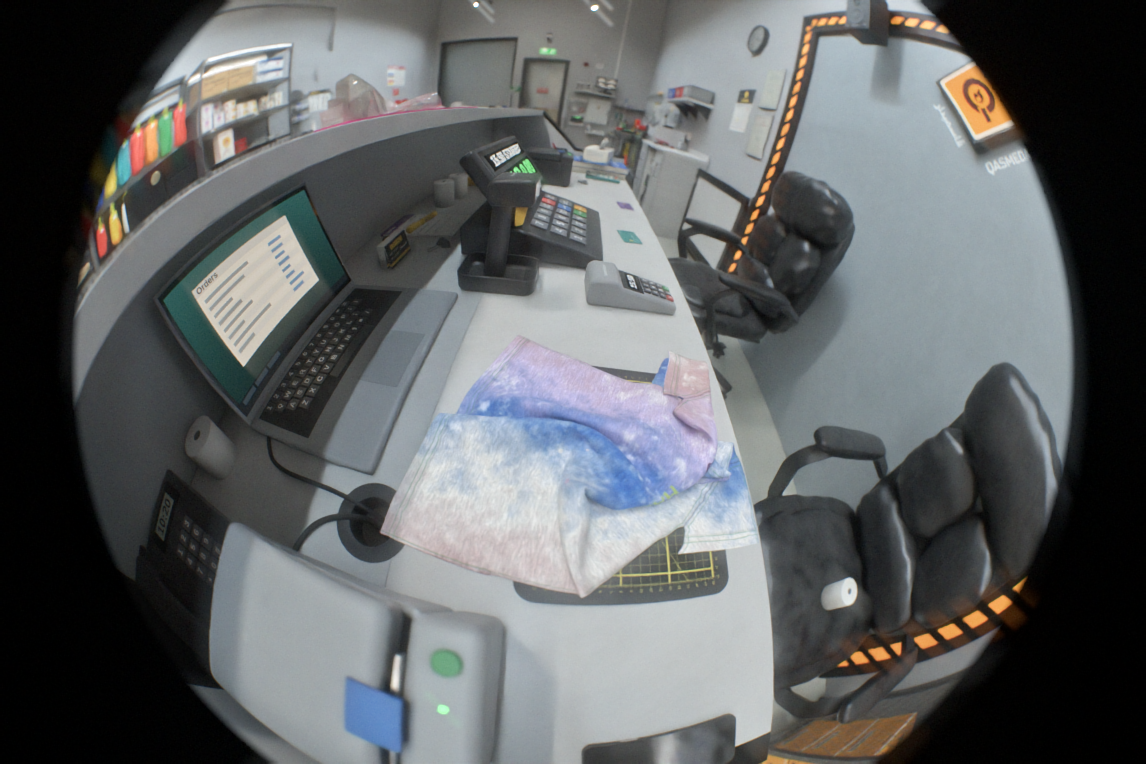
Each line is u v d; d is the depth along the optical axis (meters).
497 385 0.384
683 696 0.154
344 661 0.070
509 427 0.321
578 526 0.242
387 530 0.236
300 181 0.340
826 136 0.894
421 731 0.057
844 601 0.316
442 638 0.102
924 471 0.349
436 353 0.409
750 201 1.725
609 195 1.107
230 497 0.187
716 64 1.872
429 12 2.708
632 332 0.501
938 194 0.381
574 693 0.159
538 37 3.735
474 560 0.237
